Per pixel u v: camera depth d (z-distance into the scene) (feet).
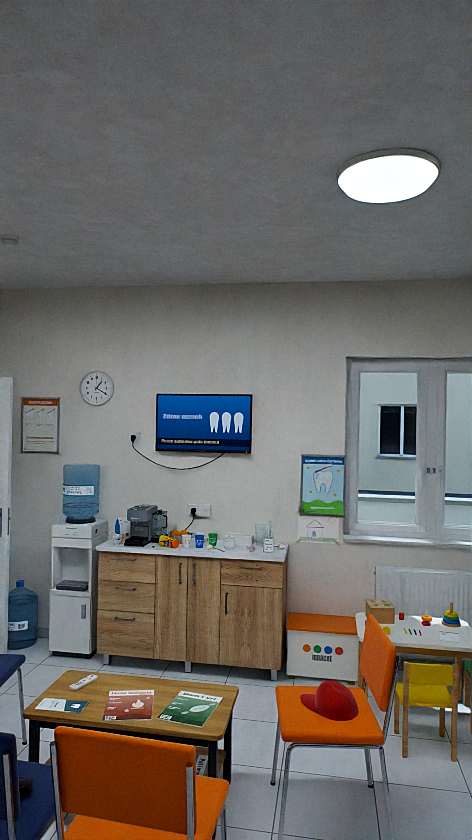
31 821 5.833
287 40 5.190
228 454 14.169
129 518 13.253
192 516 14.312
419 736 10.522
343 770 9.433
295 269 12.765
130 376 14.614
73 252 11.818
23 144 7.242
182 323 14.392
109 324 14.720
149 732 7.865
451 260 11.849
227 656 12.668
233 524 14.135
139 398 14.569
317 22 4.951
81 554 14.066
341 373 13.717
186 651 12.827
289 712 8.159
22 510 15.092
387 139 6.934
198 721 8.038
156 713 8.262
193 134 6.907
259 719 11.016
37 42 5.285
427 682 9.806
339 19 4.909
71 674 9.482
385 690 7.623
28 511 15.063
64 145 7.247
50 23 5.030
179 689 9.023
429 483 13.704
